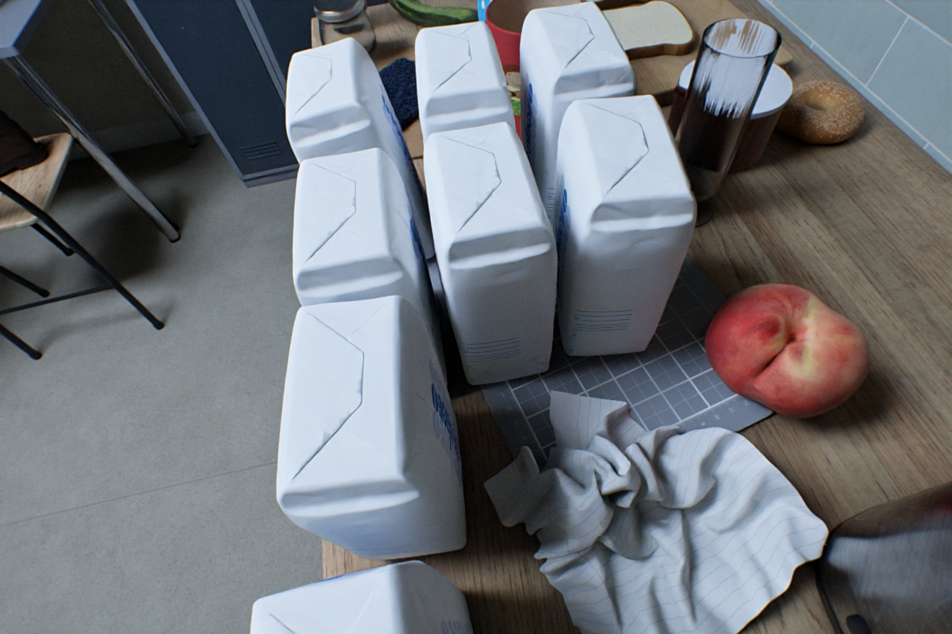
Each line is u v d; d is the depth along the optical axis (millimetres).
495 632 305
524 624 305
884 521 253
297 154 347
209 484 1306
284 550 1199
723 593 297
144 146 2165
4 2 1318
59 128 2048
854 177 483
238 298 1645
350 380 216
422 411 225
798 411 316
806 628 292
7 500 1332
